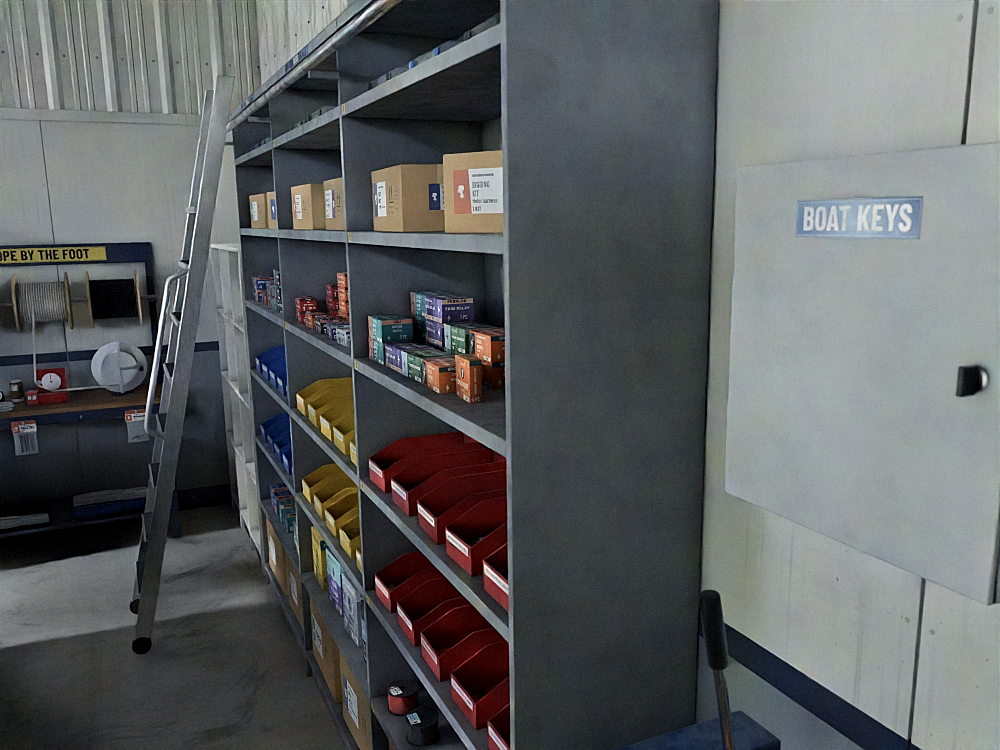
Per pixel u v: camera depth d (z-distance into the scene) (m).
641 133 1.382
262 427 4.093
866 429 1.091
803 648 1.374
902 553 1.058
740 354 1.299
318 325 2.793
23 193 4.792
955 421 0.972
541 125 1.304
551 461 1.418
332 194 2.495
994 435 0.930
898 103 1.114
